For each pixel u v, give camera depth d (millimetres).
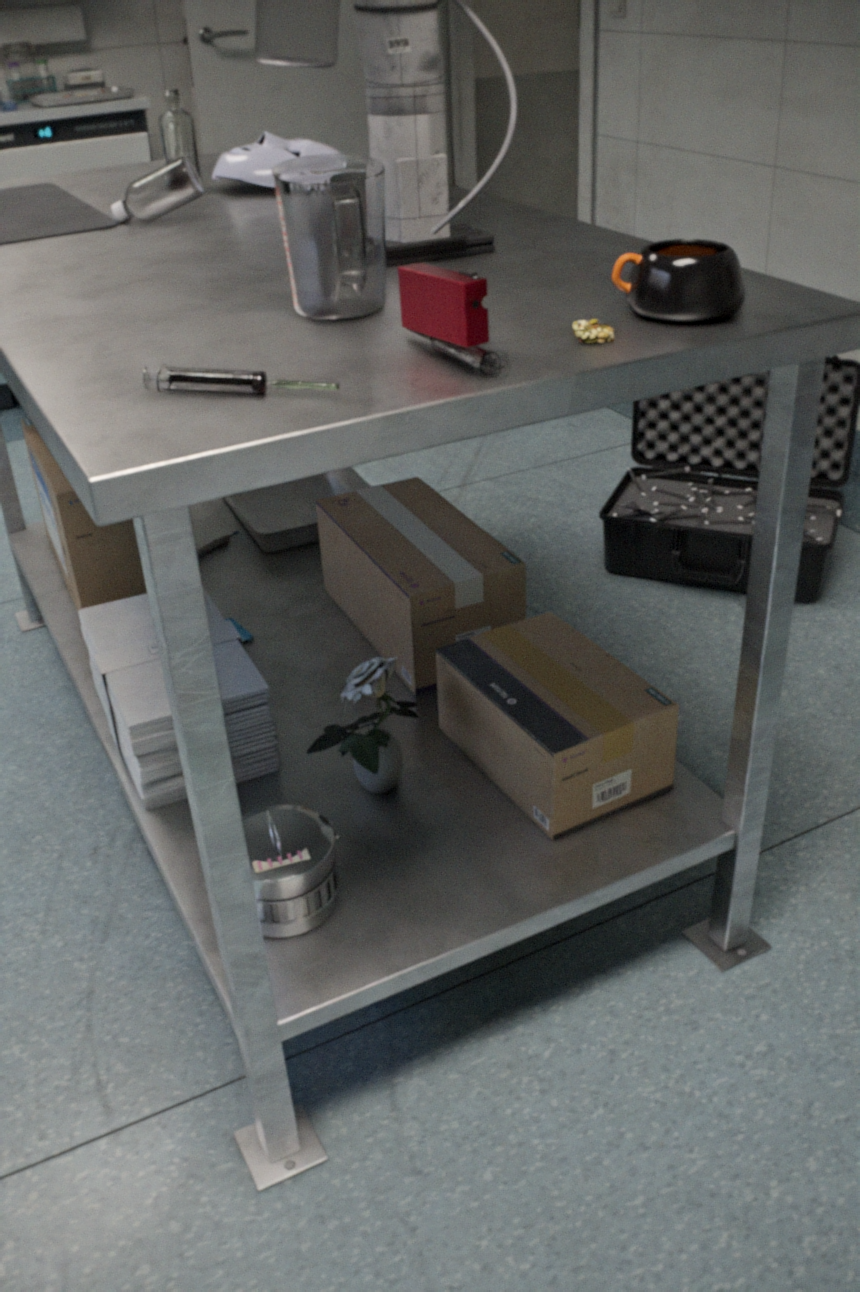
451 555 1809
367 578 1864
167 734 1541
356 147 4255
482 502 2939
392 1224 1277
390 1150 1359
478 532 1877
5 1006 1574
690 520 2502
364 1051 1486
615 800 1523
